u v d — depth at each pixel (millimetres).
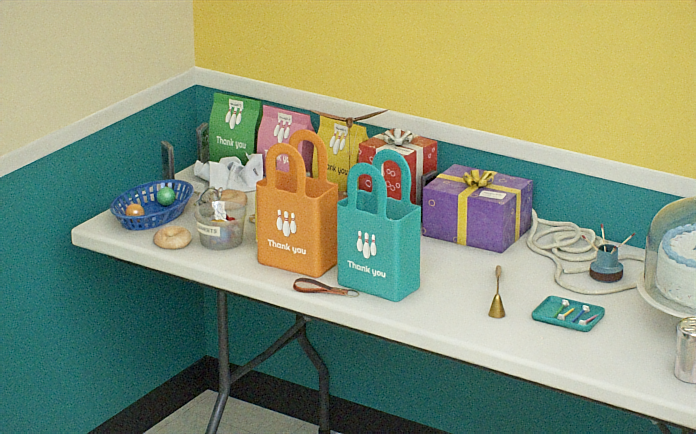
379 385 4834
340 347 4862
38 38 4273
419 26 4381
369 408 4878
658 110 4112
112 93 4543
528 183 4281
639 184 4196
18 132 4287
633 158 4188
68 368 4639
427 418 4784
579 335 3864
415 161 4339
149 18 4600
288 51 4619
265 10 4614
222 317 4382
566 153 4273
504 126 4347
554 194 4337
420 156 4348
